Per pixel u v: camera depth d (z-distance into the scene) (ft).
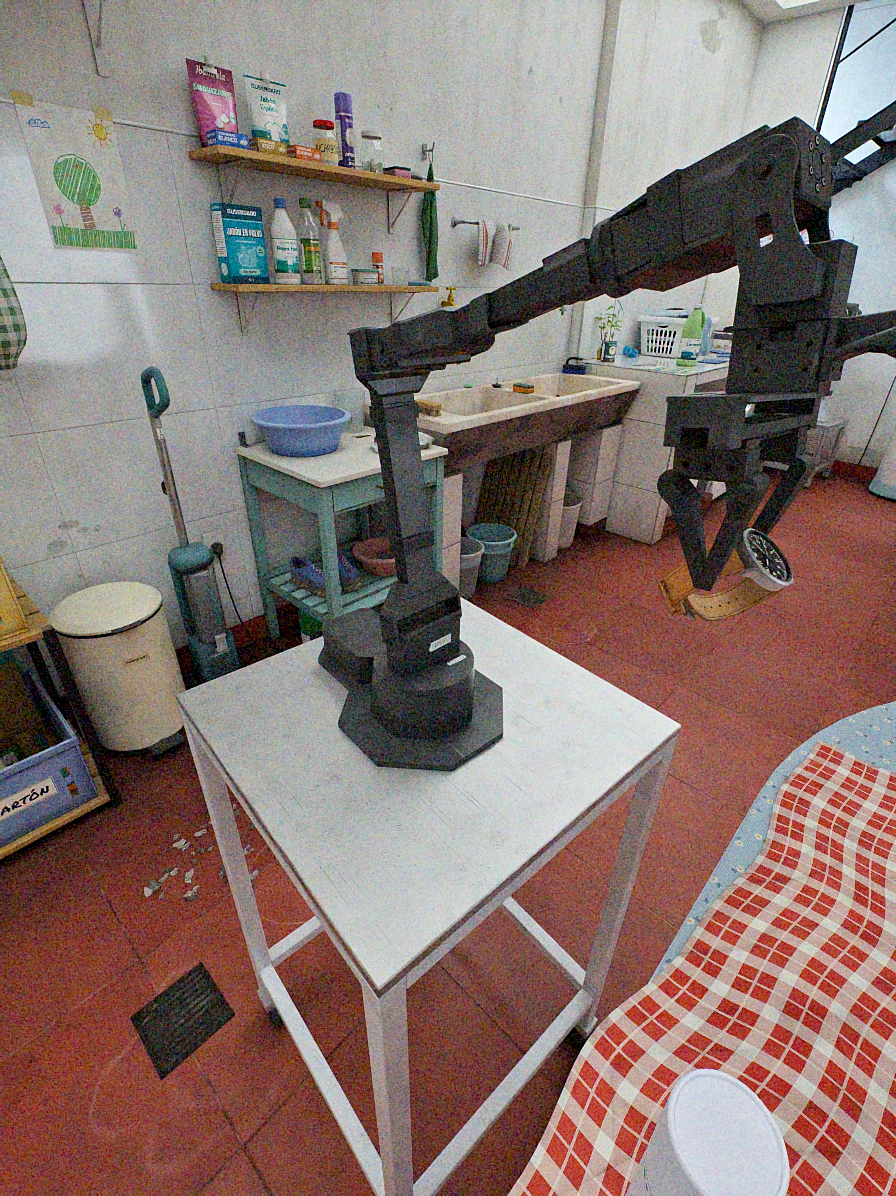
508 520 9.750
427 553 2.075
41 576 5.486
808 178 0.884
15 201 4.429
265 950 3.396
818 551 10.724
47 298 4.779
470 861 1.776
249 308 6.026
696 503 1.064
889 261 13.006
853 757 2.161
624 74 8.688
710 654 7.657
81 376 5.149
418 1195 2.617
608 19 8.272
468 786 2.037
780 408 1.203
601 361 10.323
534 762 2.146
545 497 9.461
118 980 3.978
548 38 7.670
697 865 4.881
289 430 5.878
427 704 2.112
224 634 6.250
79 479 5.429
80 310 4.972
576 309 10.134
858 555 10.613
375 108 6.273
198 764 2.557
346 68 5.900
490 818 1.919
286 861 1.793
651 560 10.187
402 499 1.944
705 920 1.594
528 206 8.482
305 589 6.927
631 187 9.832
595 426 9.652
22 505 5.168
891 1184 1.136
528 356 9.740
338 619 2.662
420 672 2.175
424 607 2.096
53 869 4.693
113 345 5.245
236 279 5.522
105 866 4.728
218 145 4.811
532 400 8.444
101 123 4.631
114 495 5.707
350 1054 3.637
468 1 6.630
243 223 5.397
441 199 7.309
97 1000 3.866
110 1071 3.528
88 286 4.953
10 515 5.129
